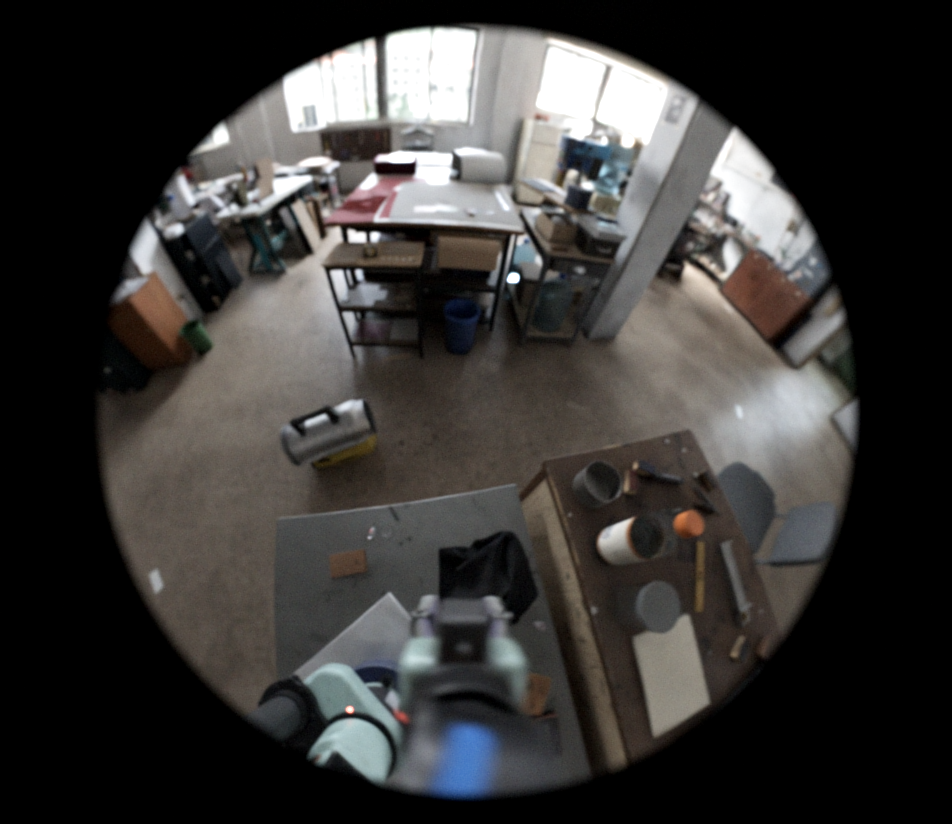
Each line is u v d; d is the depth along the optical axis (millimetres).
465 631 94
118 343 1329
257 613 1047
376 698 298
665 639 416
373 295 1714
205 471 1379
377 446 1642
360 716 259
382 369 1974
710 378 2426
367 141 3495
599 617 445
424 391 1908
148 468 1298
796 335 2835
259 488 1392
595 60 2845
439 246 1511
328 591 497
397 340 1931
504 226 1580
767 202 2781
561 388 2071
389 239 1933
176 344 1648
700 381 2371
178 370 1747
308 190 3036
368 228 1652
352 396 1817
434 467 1615
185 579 1036
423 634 133
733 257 3661
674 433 707
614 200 1856
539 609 528
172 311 1584
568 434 1850
